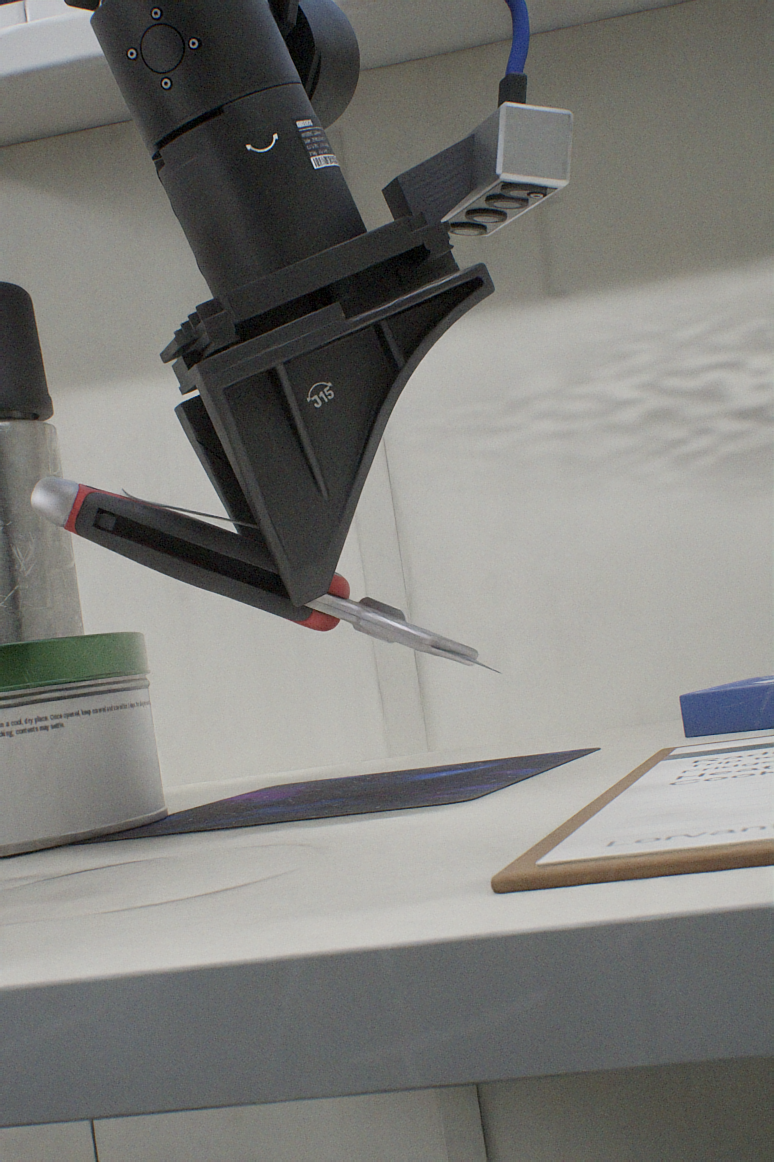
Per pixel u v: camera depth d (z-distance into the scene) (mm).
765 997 316
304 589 581
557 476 948
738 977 317
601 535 943
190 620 989
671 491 936
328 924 369
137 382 997
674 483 935
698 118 936
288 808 692
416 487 964
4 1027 345
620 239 943
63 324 1007
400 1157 960
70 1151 998
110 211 1002
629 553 940
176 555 596
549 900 358
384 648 964
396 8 888
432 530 961
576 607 945
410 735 960
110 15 575
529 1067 324
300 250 575
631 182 943
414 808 619
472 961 326
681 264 936
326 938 350
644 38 942
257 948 350
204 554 610
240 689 982
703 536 932
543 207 952
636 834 407
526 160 574
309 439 571
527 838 476
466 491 958
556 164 576
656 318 939
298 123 579
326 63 636
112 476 999
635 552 939
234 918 399
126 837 663
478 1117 949
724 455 930
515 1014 325
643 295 940
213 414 564
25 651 667
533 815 535
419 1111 958
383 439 966
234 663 983
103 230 1003
